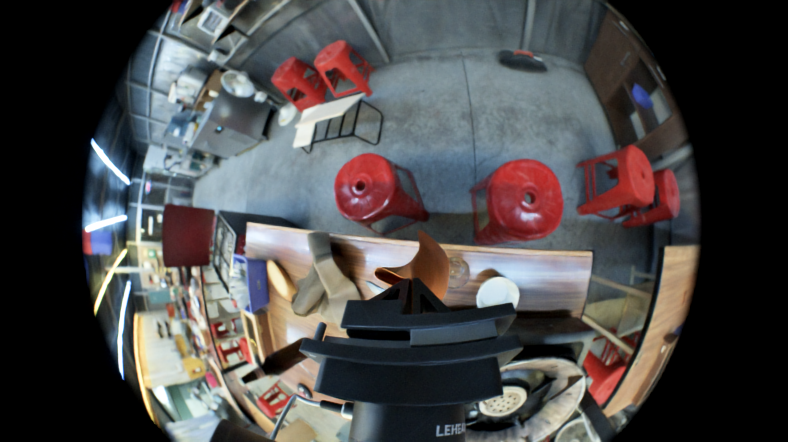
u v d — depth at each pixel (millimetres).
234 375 2251
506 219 528
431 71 1133
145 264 1896
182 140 1596
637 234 486
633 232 510
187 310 1031
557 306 234
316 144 1459
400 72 1229
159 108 836
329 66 966
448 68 1086
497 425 169
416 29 929
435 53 1131
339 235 407
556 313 233
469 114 1021
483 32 813
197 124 1259
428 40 1032
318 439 1304
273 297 488
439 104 1097
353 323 80
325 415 1261
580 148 729
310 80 1394
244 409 2411
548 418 106
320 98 1337
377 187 698
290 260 462
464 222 1000
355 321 81
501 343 57
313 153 1460
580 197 735
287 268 466
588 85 632
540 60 728
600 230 660
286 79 1037
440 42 1032
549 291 245
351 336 87
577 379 97
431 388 51
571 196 762
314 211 1392
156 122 1007
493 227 599
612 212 618
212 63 793
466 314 73
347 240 398
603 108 591
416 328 74
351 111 1356
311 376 421
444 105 1084
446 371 56
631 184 303
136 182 1539
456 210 1021
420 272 152
